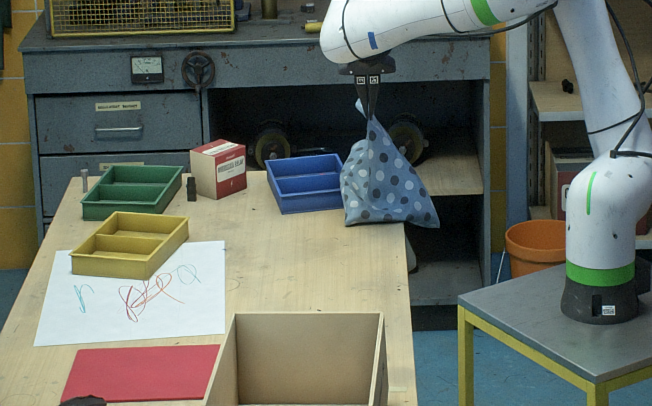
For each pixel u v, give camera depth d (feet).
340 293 11.168
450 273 18.351
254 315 9.563
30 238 19.846
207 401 8.587
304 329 9.563
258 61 17.035
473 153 18.501
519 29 19.263
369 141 12.517
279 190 12.617
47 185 17.428
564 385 16.690
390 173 12.477
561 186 18.570
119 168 13.268
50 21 17.163
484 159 17.368
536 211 19.489
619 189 10.687
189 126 17.274
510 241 17.505
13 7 19.159
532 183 19.604
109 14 17.104
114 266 11.503
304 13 17.875
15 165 19.624
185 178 13.378
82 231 12.376
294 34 17.089
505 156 19.612
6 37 19.245
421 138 18.093
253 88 19.305
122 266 11.486
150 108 17.226
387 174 12.475
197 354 10.333
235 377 9.571
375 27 11.204
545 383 16.743
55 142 17.313
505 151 19.597
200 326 10.747
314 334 9.567
